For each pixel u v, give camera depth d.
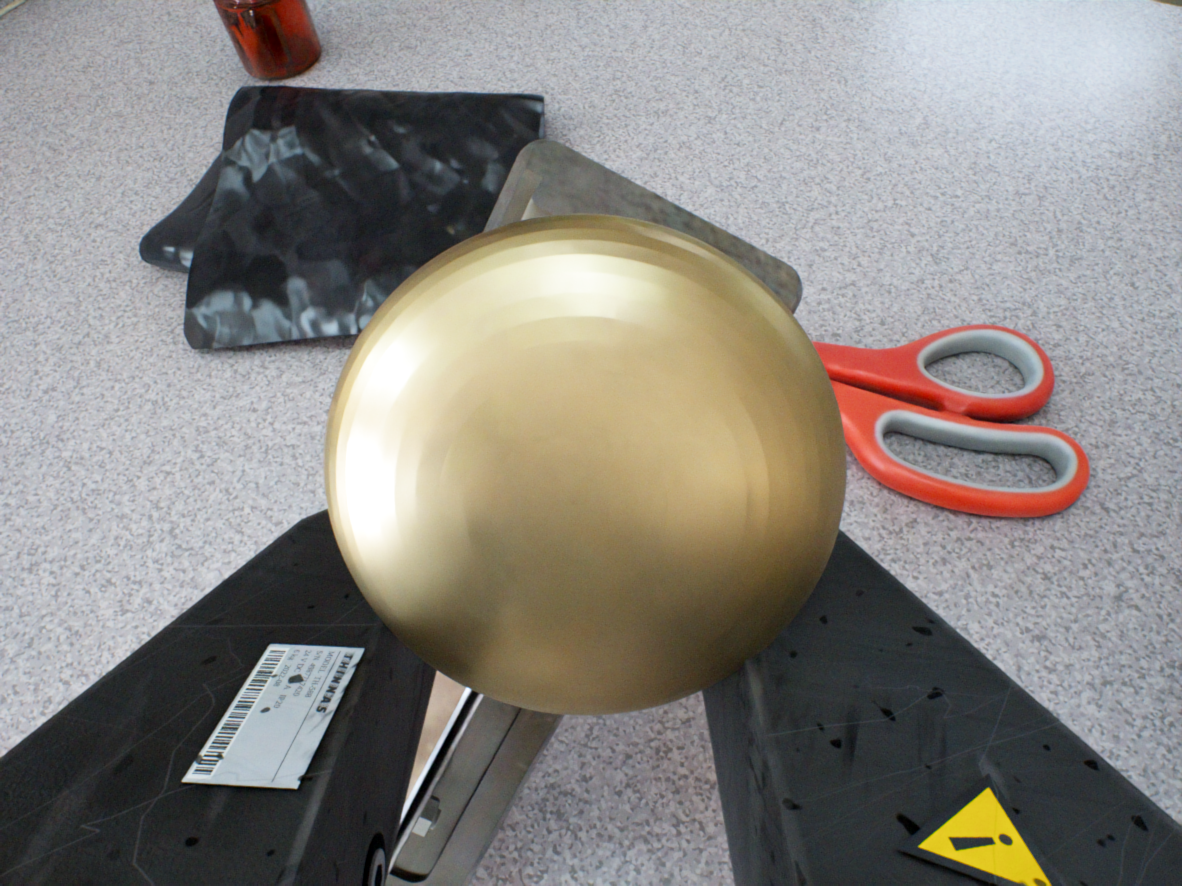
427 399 0.070
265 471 0.283
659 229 0.070
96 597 0.260
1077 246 0.321
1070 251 0.320
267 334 0.306
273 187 0.342
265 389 0.303
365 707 0.077
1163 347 0.292
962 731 0.071
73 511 0.278
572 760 0.226
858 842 0.061
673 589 0.073
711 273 0.069
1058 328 0.299
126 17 0.449
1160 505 0.259
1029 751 0.070
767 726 0.072
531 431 0.069
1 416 0.302
